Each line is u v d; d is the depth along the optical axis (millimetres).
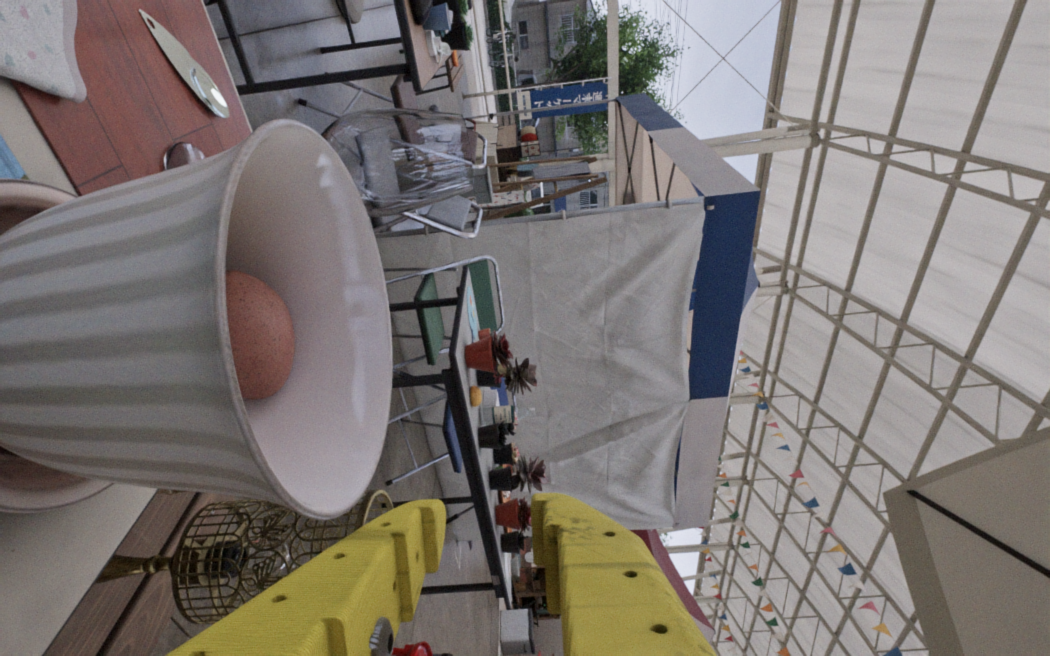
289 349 308
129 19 373
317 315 342
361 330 347
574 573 62
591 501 4416
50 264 196
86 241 196
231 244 314
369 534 75
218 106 467
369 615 64
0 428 212
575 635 50
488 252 3112
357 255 336
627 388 3676
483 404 2114
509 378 2026
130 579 670
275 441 304
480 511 2050
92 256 192
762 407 8597
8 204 250
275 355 297
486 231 3049
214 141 461
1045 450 1379
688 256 3134
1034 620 1568
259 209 297
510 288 3232
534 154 4806
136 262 186
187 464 203
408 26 1373
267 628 54
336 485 272
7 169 277
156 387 185
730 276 3206
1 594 255
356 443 310
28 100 291
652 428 3921
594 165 9745
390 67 1531
